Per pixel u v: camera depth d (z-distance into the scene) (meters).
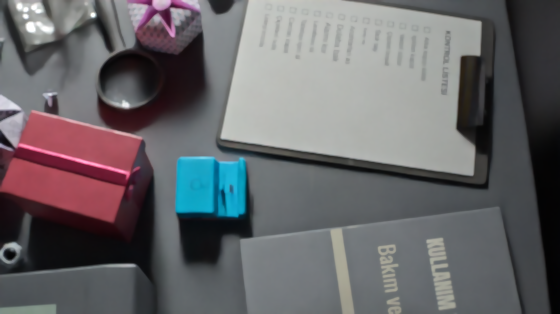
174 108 0.866
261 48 0.891
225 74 0.883
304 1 0.916
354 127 0.855
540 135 1.085
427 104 0.867
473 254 0.793
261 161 0.844
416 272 0.786
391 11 0.912
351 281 0.781
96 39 0.899
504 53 0.899
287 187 0.833
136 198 0.789
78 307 0.674
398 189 0.834
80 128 0.753
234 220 0.818
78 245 0.805
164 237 0.810
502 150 0.852
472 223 0.806
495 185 0.837
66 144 0.746
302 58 0.887
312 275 0.783
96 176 0.734
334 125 0.856
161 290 0.789
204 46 0.896
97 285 0.673
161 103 0.868
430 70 0.883
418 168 0.840
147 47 0.887
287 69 0.881
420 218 0.807
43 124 0.754
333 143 0.848
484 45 0.899
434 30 0.904
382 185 0.835
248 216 0.820
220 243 0.809
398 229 0.802
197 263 0.800
